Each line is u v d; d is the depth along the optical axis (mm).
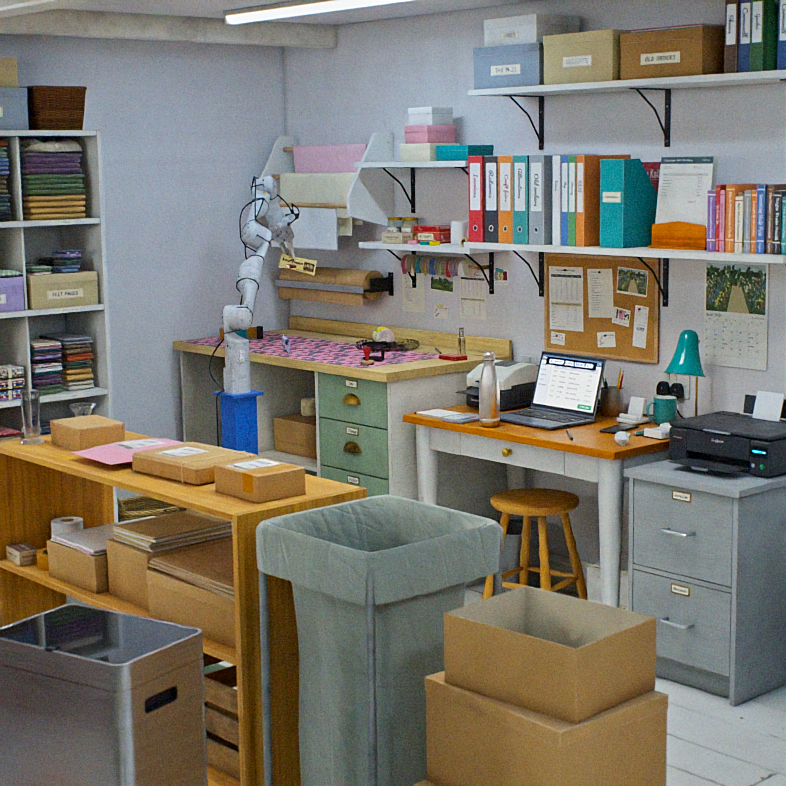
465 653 3134
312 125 6664
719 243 4757
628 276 5372
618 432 4837
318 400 5795
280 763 3799
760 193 4618
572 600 3264
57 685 2877
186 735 2954
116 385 6363
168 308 6497
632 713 3034
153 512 6106
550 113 5588
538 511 5188
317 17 6094
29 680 2919
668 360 5298
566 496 5350
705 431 4847
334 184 6341
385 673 3407
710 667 4591
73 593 4298
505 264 5854
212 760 3929
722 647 4548
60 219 5749
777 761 4130
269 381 6202
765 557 4568
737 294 5039
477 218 5500
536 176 5267
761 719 4438
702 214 4885
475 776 3131
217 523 4240
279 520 3595
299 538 3442
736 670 4527
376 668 3403
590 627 3237
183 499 3803
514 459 5128
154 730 2872
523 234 5338
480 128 5874
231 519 3642
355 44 6382
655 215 5131
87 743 2853
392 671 3419
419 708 3467
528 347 5810
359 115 6414
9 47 5881
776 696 4624
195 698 2970
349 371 5582
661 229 4988
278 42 6268
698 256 4756
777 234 4589
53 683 2882
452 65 5953
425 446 5449
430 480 5475
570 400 5324
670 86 4983
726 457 4749
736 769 4080
